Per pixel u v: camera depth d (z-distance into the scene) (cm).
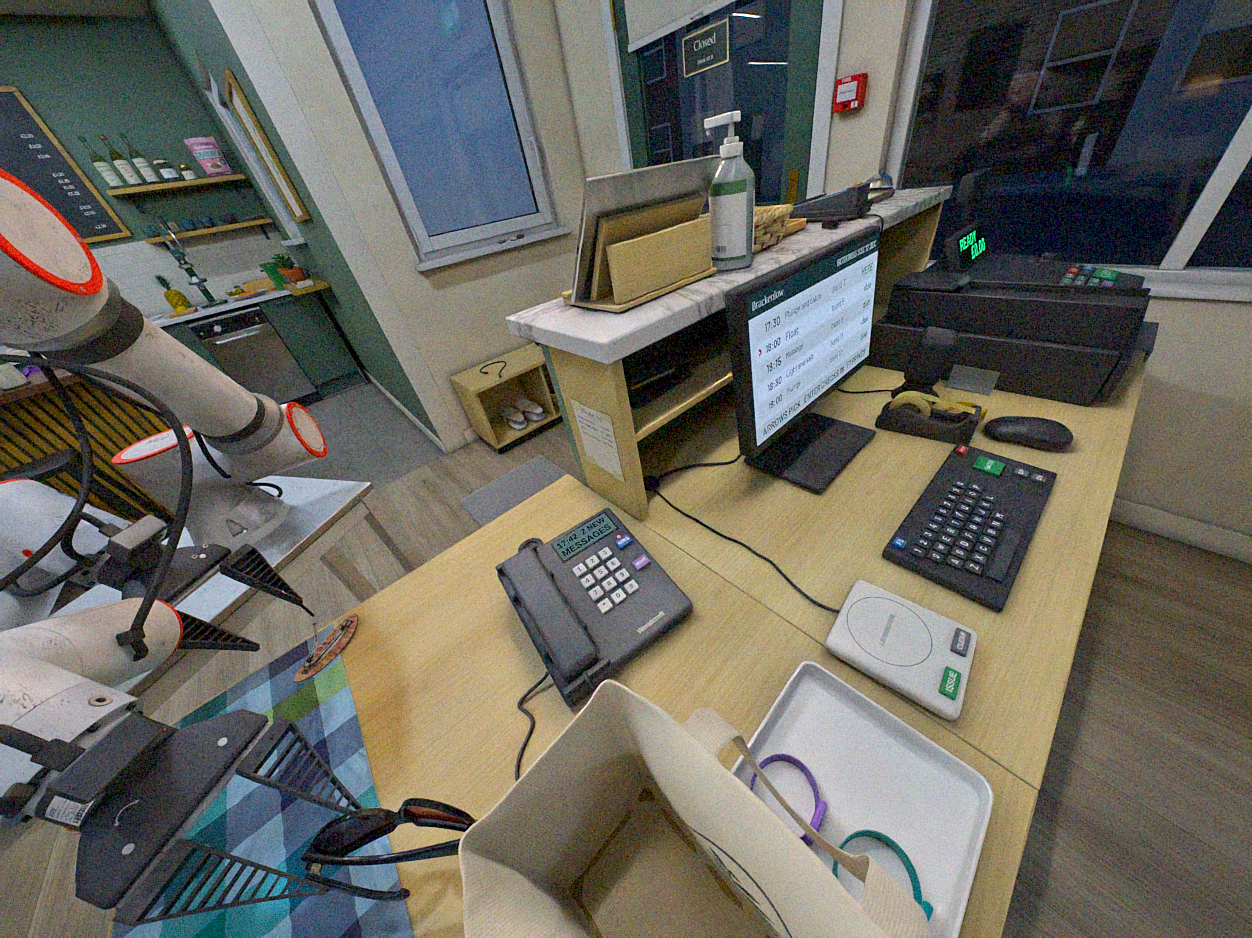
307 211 191.5
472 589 60.5
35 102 247.3
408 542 95.9
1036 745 35.8
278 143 163.5
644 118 195.8
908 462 68.3
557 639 44.2
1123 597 116.7
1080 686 100.9
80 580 46.4
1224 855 75.4
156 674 55.3
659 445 84.1
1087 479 59.4
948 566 49.7
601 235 50.7
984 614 45.9
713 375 70.2
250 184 319.8
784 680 43.5
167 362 50.5
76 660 31.7
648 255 54.8
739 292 47.1
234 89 163.5
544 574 49.5
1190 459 118.2
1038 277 85.1
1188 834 78.3
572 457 221.8
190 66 243.6
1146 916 71.3
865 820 33.4
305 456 73.6
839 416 82.6
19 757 25.1
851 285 64.4
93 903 24.6
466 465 232.0
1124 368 67.1
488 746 42.7
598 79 202.5
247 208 323.4
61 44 246.2
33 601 46.8
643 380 64.2
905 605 45.8
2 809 23.5
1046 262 90.6
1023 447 66.9
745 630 48.8
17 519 44.7
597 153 226.8
